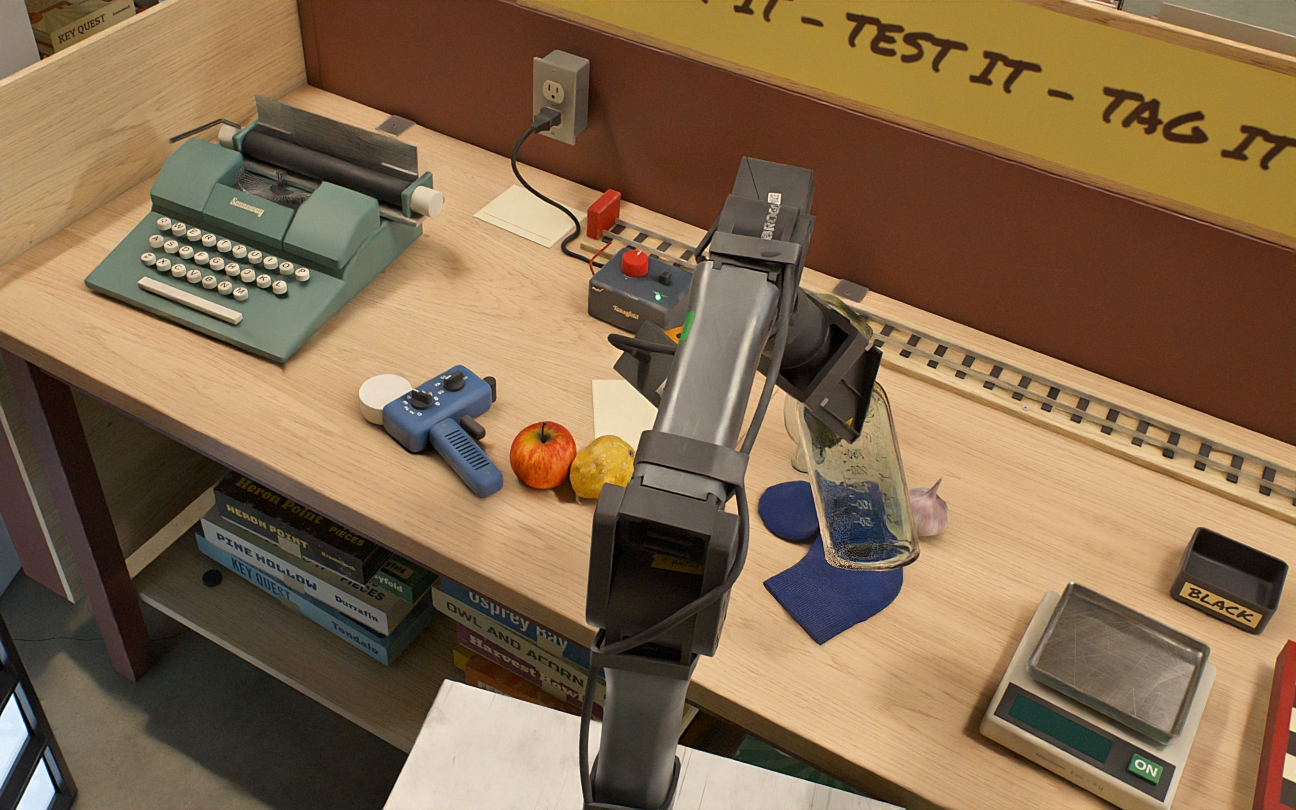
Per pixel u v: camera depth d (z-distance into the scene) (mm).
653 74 1670
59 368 1507
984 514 1388
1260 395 1490
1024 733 1139
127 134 1729
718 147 1683
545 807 1118
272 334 1513
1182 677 1179
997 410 1517
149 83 1730
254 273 1557
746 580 1300
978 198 1531
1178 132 1368
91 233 1684
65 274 1615
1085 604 1238
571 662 1677
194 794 1935
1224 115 1334
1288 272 1390
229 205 1598
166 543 2301
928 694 1207
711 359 811
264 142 1654
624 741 876
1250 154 1343
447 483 1379
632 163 1773
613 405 1485
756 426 784
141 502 2045
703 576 761
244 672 2104
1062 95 1410
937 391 1537
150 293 1562
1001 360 1570
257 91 1926
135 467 2000
